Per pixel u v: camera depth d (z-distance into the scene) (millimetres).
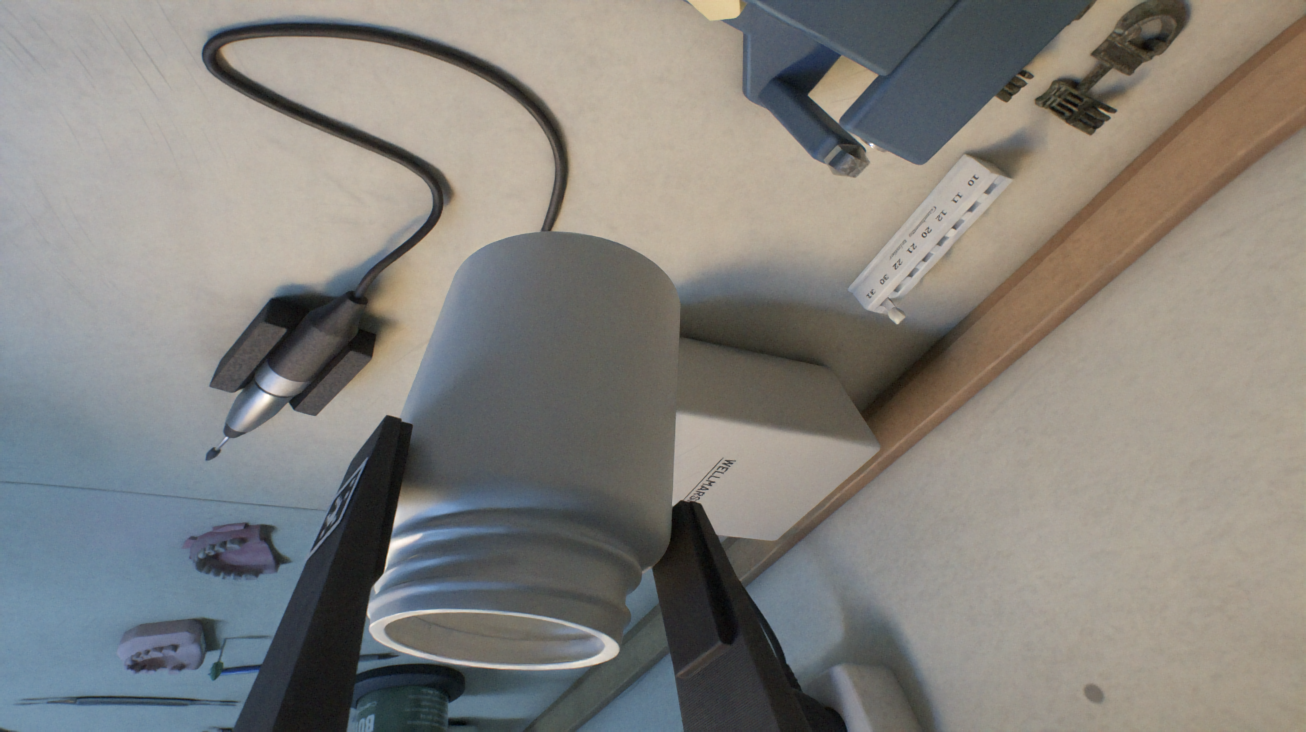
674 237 437
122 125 346
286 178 377
